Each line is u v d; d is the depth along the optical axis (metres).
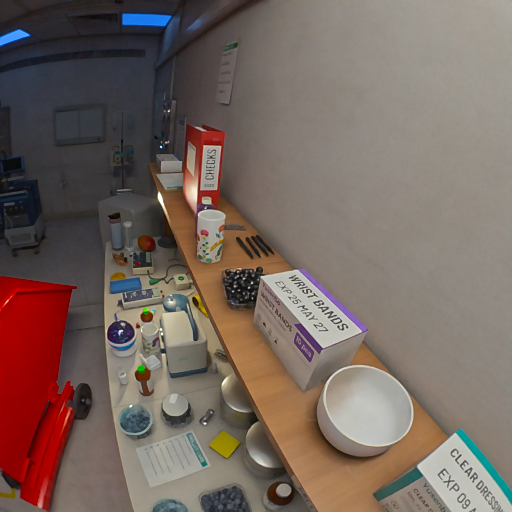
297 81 0.667
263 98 0.841
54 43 2.450
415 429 0.391
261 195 0.938
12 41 1.782
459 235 0.366
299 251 0.775
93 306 2.464
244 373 0.471
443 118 0.350
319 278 0.707
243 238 0.915
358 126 0.518
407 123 0.414
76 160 3.570
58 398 1.300
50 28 1.913
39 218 3.062
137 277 1.492
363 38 0.442
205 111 1.410
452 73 0.310
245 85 0.944
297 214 0.762
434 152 0.381
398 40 0.375
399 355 0.493
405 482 0.245
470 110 0.305
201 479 0.702
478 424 0.329
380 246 0.518
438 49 0.314
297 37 0.626
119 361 1.036
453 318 0.386
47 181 3.497
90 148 3.583
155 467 0.704
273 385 0.457
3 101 2.507
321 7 0.515
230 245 0.862
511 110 0.246
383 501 0.274
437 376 0.414
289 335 0.464
